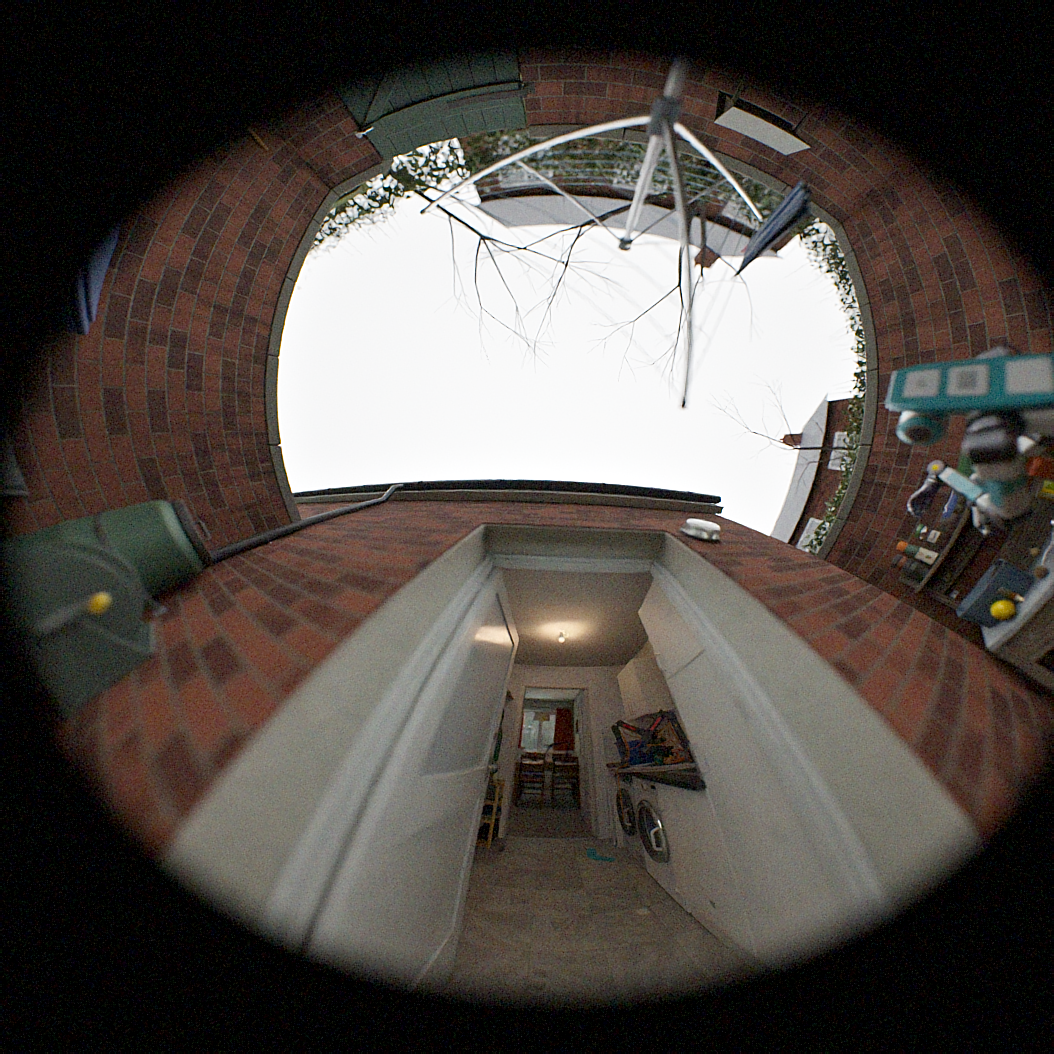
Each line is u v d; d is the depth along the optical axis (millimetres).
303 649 140
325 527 709
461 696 439
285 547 426
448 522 909
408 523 862
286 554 383
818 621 229
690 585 669
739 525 1160
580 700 2104
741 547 729
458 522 917
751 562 574
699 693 499
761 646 293
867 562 369
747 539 847
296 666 107
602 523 1009
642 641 2030
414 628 388
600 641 1998
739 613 402
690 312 205
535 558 973
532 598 1645
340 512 891
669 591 759
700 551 682
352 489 1528
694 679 565
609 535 941
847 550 497
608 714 1586
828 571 438
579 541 958
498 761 929
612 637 1958
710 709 404
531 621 1812
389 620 310
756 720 177
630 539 950
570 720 3061
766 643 283
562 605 1682
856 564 432
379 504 1270
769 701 190
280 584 246
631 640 2006
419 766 143
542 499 1527
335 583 329
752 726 178
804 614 266
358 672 190
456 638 516
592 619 1782
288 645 129
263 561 296
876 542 330
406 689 264
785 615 282
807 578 417
